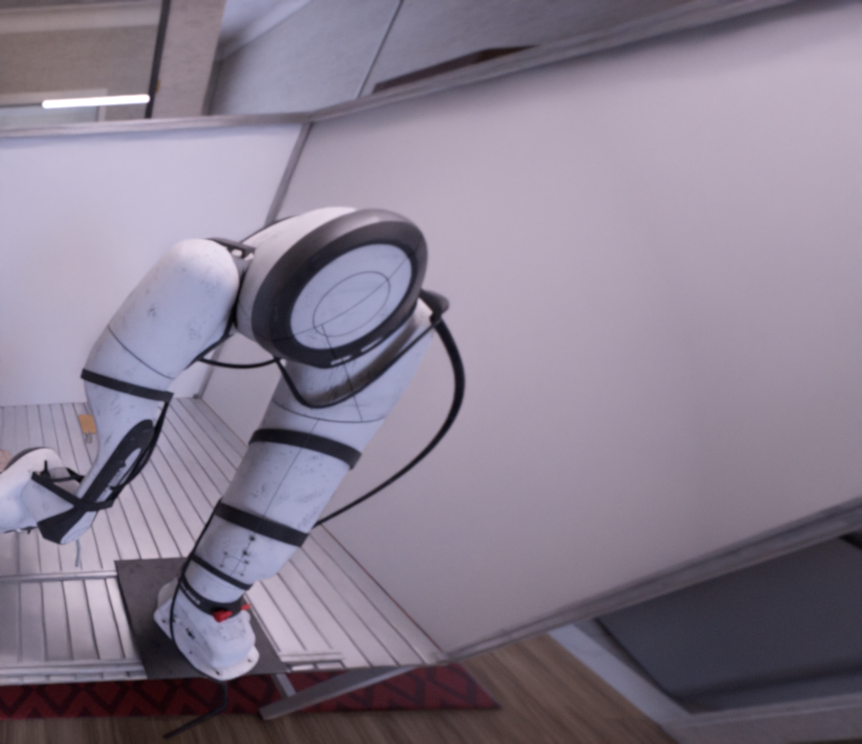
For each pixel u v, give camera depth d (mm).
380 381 301
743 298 378
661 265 425
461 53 1540
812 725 886
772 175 361
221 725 1153
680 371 416
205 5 1047
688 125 404
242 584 540
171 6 1047
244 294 298
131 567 816
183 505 1005
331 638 696
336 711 1164
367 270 218
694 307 406
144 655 660
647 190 432
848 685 934
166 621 703
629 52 440
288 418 364
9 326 1273
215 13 1058
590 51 466
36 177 972
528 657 1277
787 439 360
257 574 421
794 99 349
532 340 534
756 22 365
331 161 853
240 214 1049
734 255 382
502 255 563
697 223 402
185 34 1086
